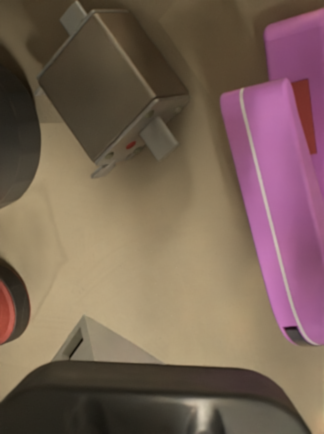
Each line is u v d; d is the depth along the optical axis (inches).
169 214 17.96
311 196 14.19
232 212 17.16
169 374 5.89
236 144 14.52
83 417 5.42
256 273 17.14
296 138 13.98
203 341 18.14
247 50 16.32
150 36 17.38
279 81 13.87
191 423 5.33
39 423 5.40
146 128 17.08
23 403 5.40
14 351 21.18
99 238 19.07
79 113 17.27
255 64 16.29
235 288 17.47
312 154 15.39
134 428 5.34
